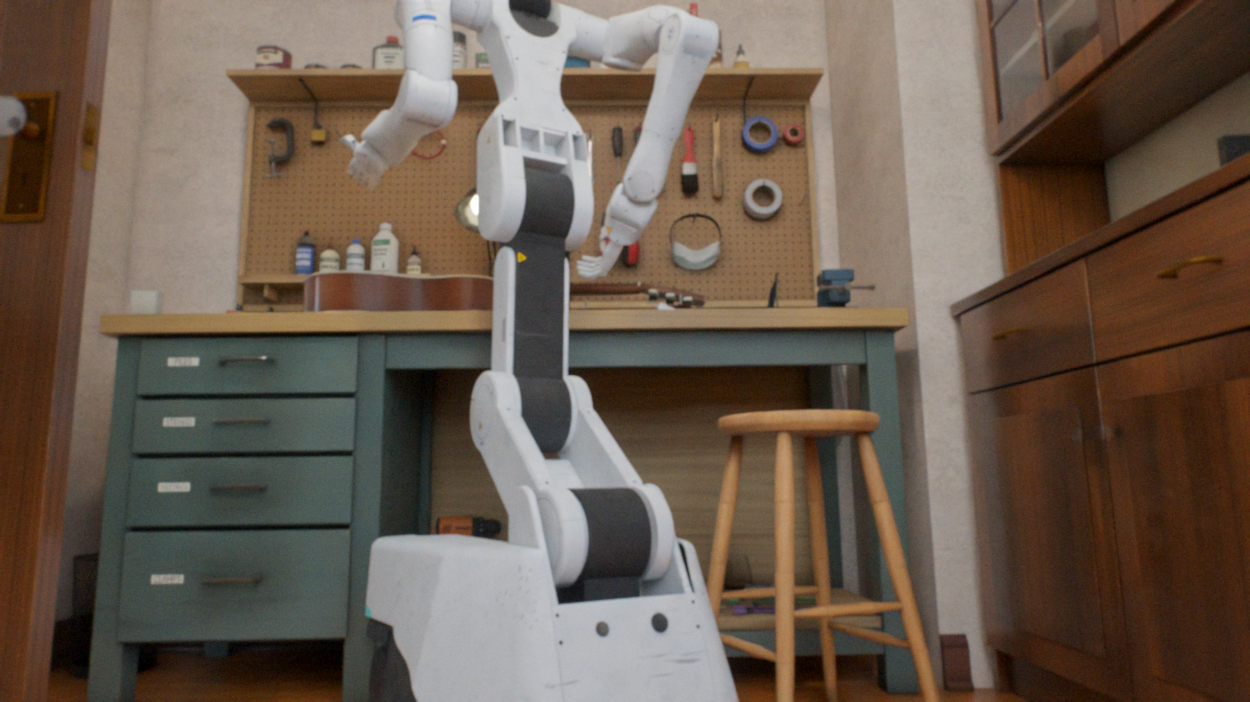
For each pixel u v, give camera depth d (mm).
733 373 2538
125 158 2605
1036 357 1633
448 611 1278
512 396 1527
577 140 1732
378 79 2535
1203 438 1179
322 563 1847
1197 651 1195
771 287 2382
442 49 1536
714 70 2526
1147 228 1300
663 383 2529
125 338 1933
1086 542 1466
